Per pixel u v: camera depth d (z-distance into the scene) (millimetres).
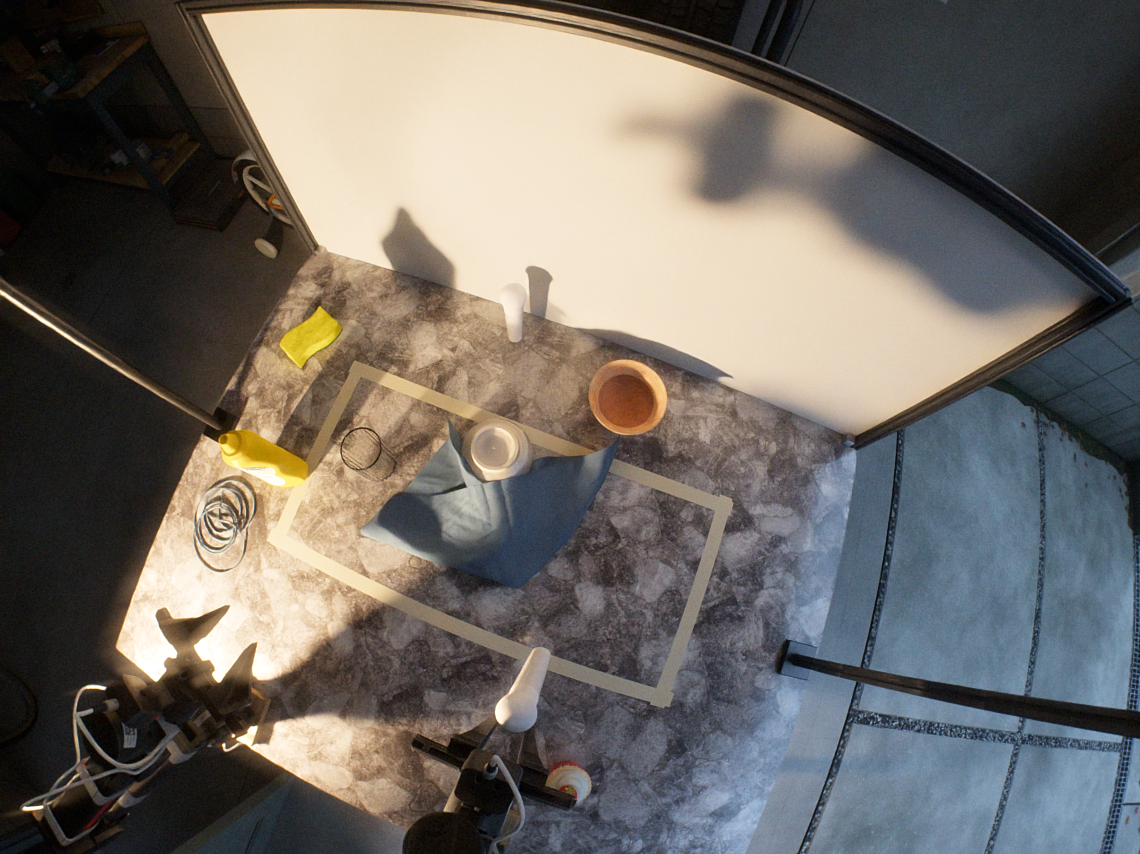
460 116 476
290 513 703
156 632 608
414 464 747
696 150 422
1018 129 735
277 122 549
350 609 663
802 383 723
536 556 693
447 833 266
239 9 349
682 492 759
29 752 985
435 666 645
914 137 296
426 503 725
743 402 819
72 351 1582
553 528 708
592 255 641
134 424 1499
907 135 298
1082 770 1175
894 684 428
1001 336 433
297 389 775
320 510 710
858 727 1302
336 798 1144
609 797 589
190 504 691
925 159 302
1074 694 1312
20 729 878
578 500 719
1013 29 557
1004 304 394
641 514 743
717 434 796
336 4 338
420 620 667
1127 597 1479
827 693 1347
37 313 331
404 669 640
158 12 1109
